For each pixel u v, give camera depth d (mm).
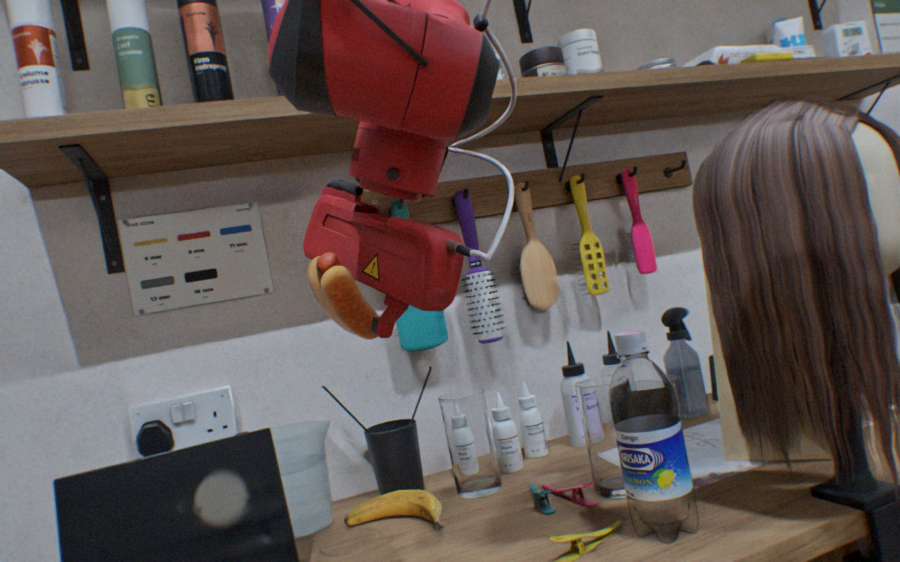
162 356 936
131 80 814
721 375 817
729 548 588
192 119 775
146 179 948
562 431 1126
